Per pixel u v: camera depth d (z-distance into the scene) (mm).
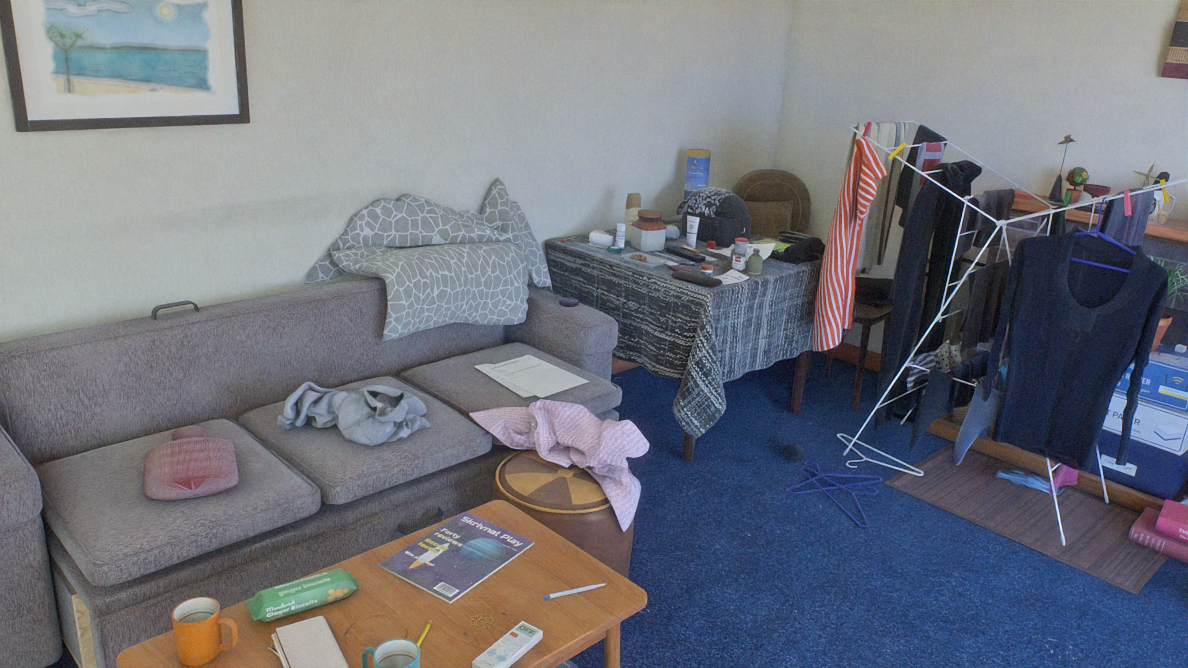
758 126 4477
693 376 3148
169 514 2056
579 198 3747
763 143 4547
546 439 2544
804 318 3589
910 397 3636
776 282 3357
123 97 2428
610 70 3668
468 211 3313
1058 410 2892
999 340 2965
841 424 3829
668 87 3939
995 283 3203
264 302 2699
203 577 2092
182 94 2531
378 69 2941
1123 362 2716
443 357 3193
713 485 3259
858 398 3947
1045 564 2907
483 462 2634
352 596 1845
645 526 2970
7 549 1976
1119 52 3446
